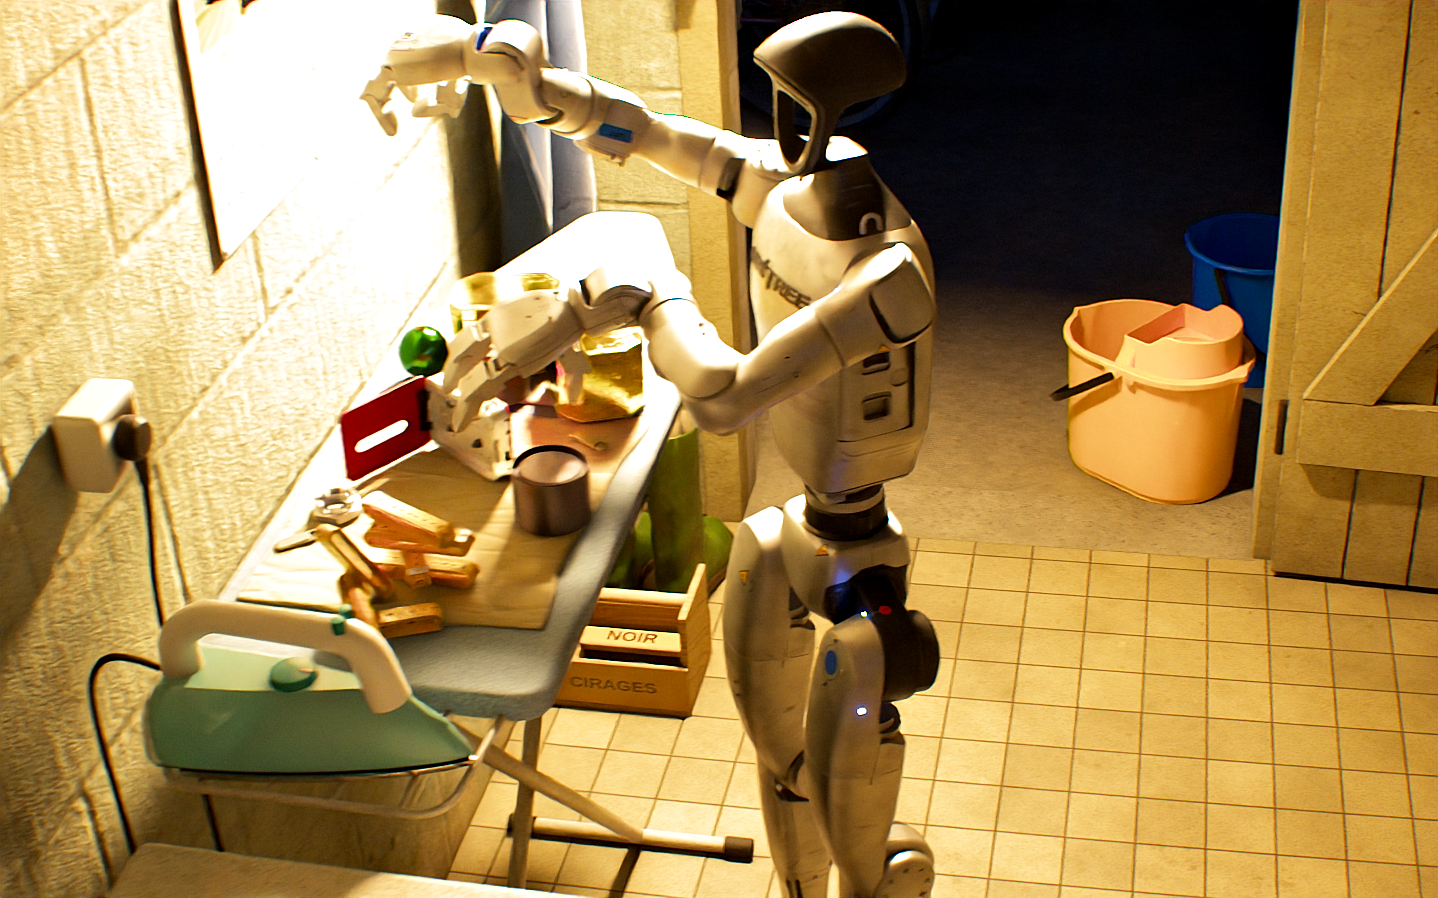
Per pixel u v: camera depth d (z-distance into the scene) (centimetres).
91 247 173.1
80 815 176.6
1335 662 314.0
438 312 237.4
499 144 273.8
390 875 159.0
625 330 213.0
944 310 424.0
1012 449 374.5
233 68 196.4
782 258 197.4
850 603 213.7
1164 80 534.8
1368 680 309.6
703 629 316.1
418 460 207.9
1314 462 319.1
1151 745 299.2
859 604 211.8
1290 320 316.0
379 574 184.7
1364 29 283.6
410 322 253.3
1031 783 293.3
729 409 184.8
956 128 510.8
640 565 341.3
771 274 199.0
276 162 208.3
